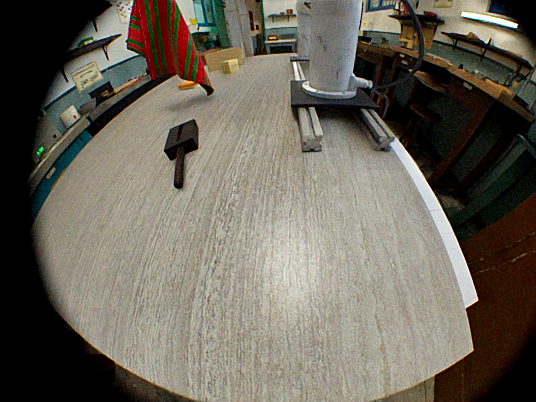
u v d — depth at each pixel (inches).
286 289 5.11
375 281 5.19
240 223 6.63
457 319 3.81
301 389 3.03
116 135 13.81
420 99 53.82
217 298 4.76
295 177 8.20
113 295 3.94
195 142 9.52
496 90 13.82
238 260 5.68
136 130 13.48
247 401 2.64
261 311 4.62
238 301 4.77
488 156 29.01
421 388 14.80
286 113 12.58
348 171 8.48
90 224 5.93
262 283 5.21
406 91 65.74
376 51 47.31
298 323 4.41
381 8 60.93
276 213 6.95
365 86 11.29
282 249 6.00
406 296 4.73
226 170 8.56
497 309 10.62
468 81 19.00
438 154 53.09
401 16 42.54
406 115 67.04
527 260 8.37
